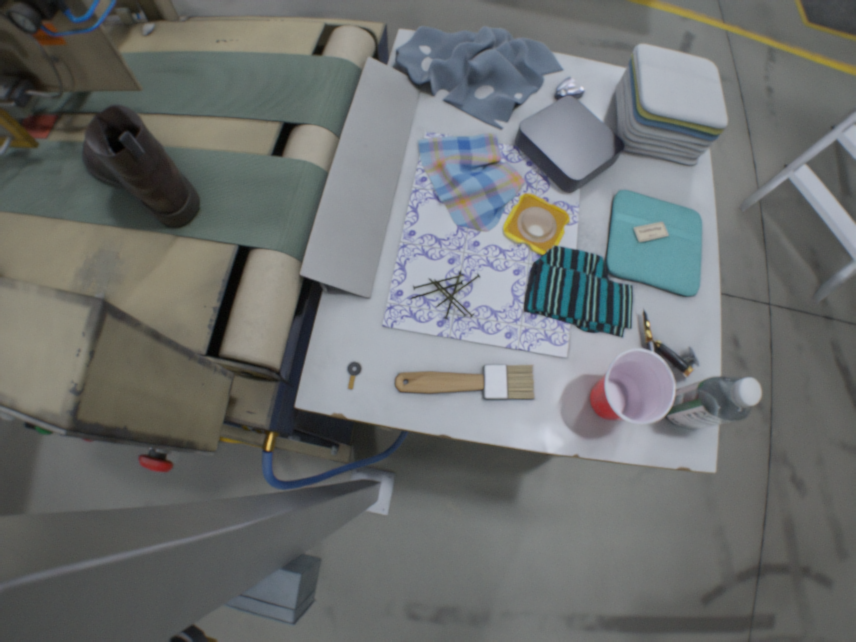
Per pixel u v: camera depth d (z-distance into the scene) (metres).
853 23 2.251
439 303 0.737
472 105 0.864
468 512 1.452
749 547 1.402
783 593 1.346
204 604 0.263
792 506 1.441
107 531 0.201
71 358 0.295
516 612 1.356
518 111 0.864
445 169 0.797
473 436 0.689
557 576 1.391
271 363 0.667
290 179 0.727
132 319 0.348
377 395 0.705
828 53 2.160
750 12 2.223
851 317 1.664
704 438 0.688
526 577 1.391
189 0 2.155
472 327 0.734
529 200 0.795
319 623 1.337
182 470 1.470
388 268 0.765
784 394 1.567
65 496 1.420
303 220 0.721
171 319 0.660
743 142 1.909
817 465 1.483
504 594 1.374
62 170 0.738
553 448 0.684
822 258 1.743
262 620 1.332
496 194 0.791
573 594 1.372
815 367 1.598
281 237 0.699
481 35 0.877
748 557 1.392
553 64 0.902
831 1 2.307
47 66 0.666
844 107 2.031
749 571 1.376
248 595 0.430
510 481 1.482
